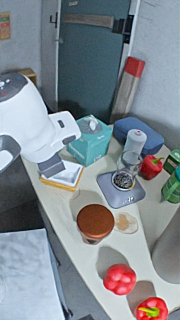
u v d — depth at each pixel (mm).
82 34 1031
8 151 239
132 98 833
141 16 602
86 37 1008
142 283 371
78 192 561
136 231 481
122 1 637
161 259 349
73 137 345
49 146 317
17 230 1135
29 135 256
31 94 218
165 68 636
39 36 1664
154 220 511
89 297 869
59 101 1780
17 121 221
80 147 600
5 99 191
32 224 1187
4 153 238
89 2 826
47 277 453
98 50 963
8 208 1246
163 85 682
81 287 913
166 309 267
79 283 931
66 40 1239
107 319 765
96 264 405
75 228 474
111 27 778
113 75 941
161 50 611
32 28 1548
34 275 451
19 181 1439
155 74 694
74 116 1576
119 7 673
